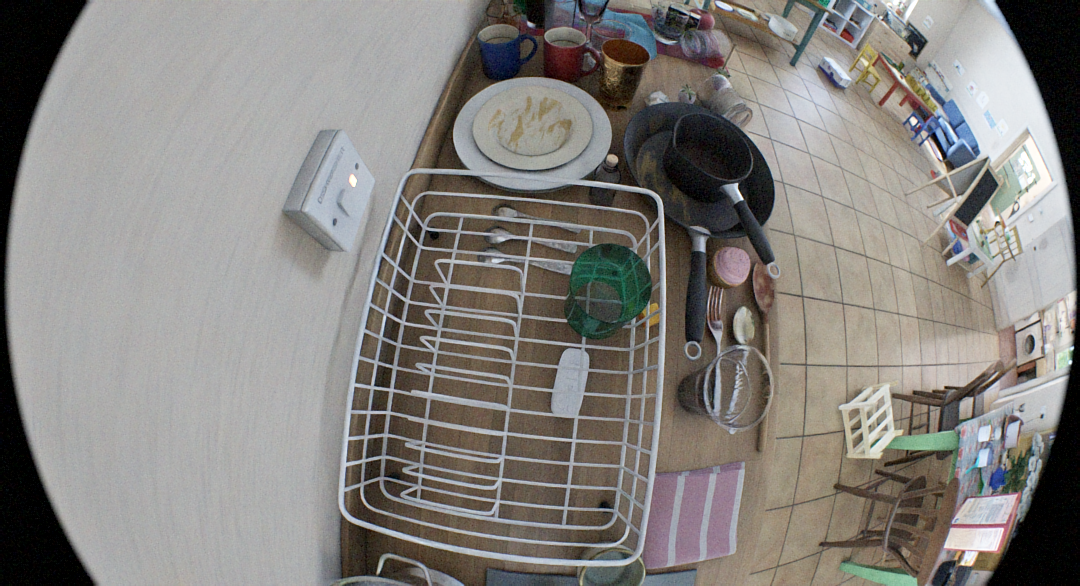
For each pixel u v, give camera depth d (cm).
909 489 69.1
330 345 33.5
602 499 40.2
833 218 160.3
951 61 135.5
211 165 14.6
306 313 28.8
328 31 21.8
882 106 217.5
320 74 23.3
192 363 14.5
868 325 139.5
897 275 150.2
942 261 157.0
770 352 46.4
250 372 20.8
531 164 52.1
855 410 124.9
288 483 24.3
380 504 39.0
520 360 46.0
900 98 239.4
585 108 56.0
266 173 20.5
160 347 11.5
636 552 27.6
